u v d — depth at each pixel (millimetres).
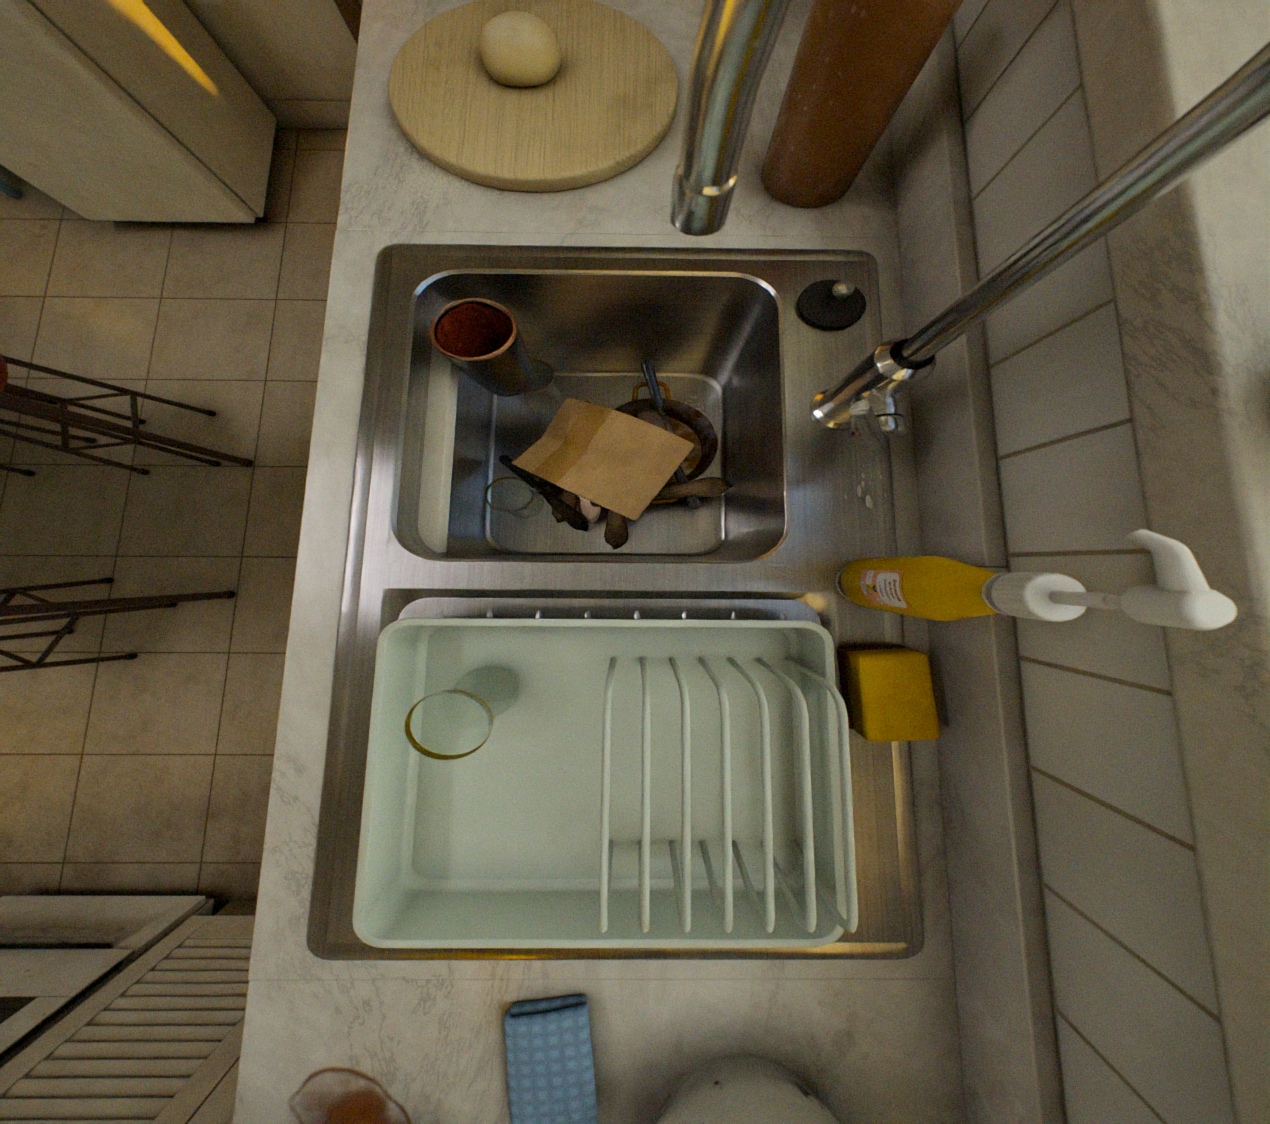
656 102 364
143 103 990
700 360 497
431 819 301
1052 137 243
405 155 373
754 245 365
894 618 320
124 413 1270
